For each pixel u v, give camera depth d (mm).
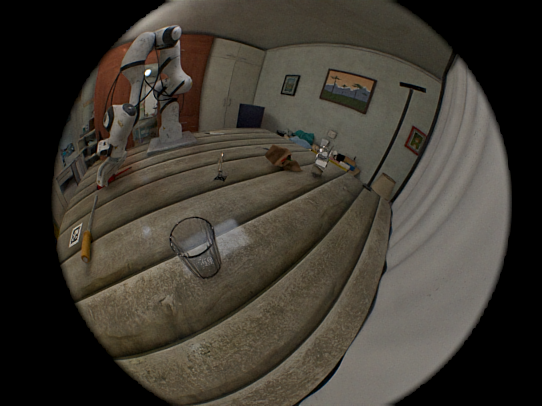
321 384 162
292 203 409
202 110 1566
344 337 144
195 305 144
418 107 583
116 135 147
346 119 1218
